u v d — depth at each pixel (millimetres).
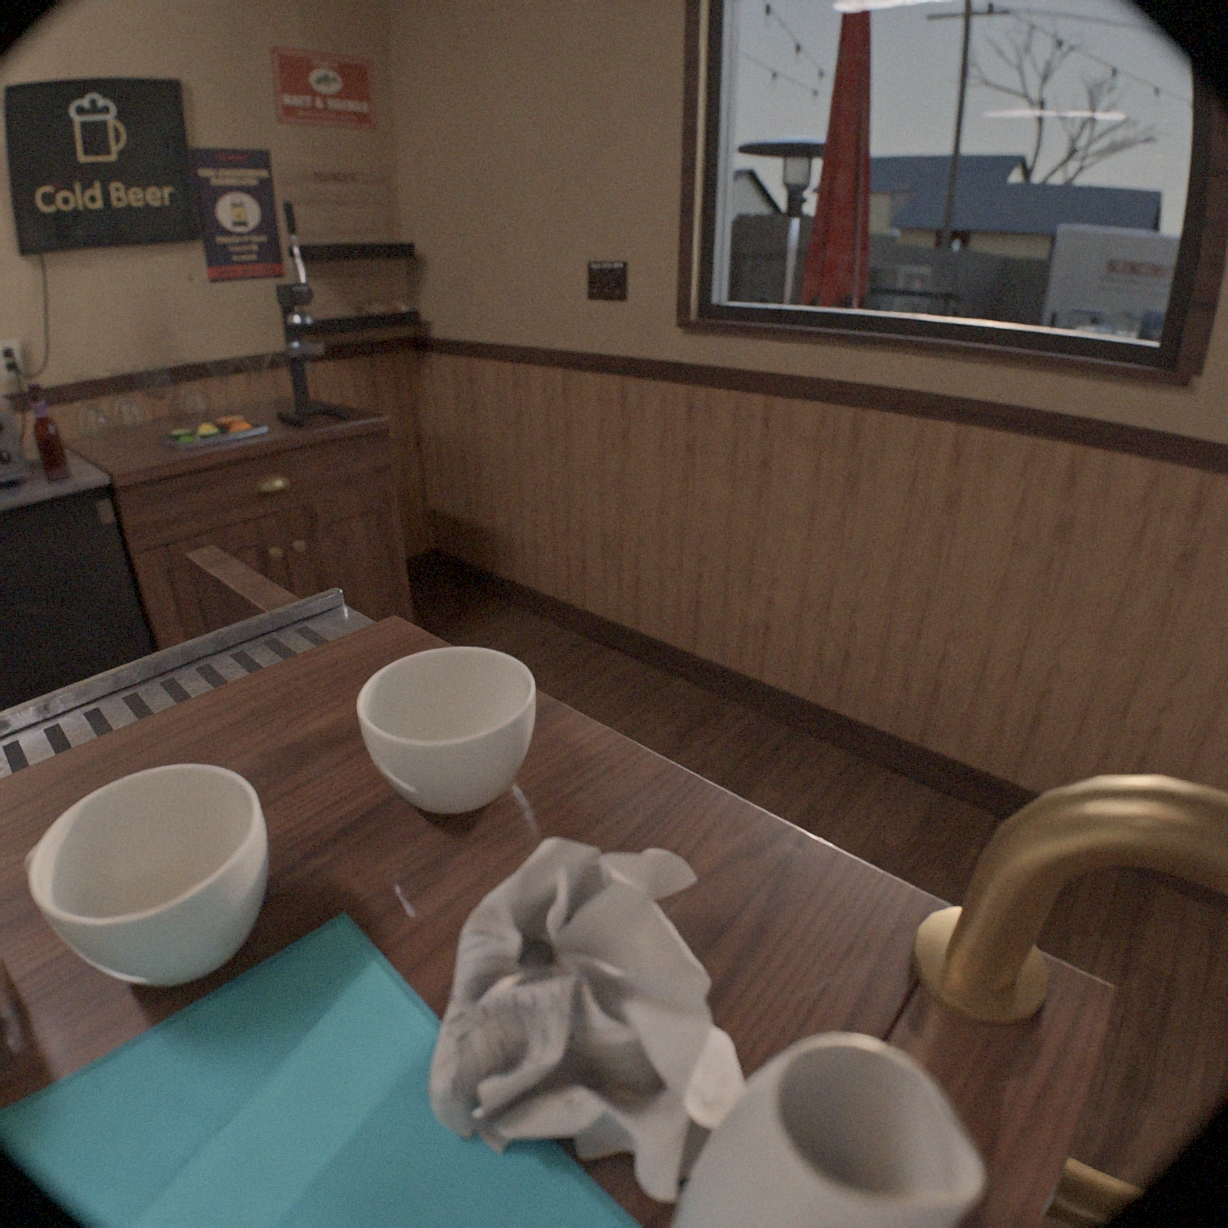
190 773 318
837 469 1844
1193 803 208
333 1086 245
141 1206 196
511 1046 236
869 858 1725
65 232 1838
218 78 2018
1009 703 1732
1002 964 267
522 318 2426
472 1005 244
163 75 1896
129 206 1945
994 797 1832
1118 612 1490
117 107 1816
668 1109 222
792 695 2182
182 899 247
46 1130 214
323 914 322
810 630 2066
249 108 2124
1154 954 1407
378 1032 266
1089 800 230
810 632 2069
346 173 2436
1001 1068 249
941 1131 148
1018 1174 211
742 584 2176
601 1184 219
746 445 2004
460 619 2904
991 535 1633
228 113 2082
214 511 1855
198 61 1954
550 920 263
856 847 1760
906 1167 165
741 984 290
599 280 2147
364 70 2356
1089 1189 276
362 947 302
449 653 418
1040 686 1664
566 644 2712
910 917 319
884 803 1905
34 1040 250
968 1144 133
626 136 1914
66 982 278
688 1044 221
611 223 2051
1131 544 1429
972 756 1847
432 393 2914
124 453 1792
